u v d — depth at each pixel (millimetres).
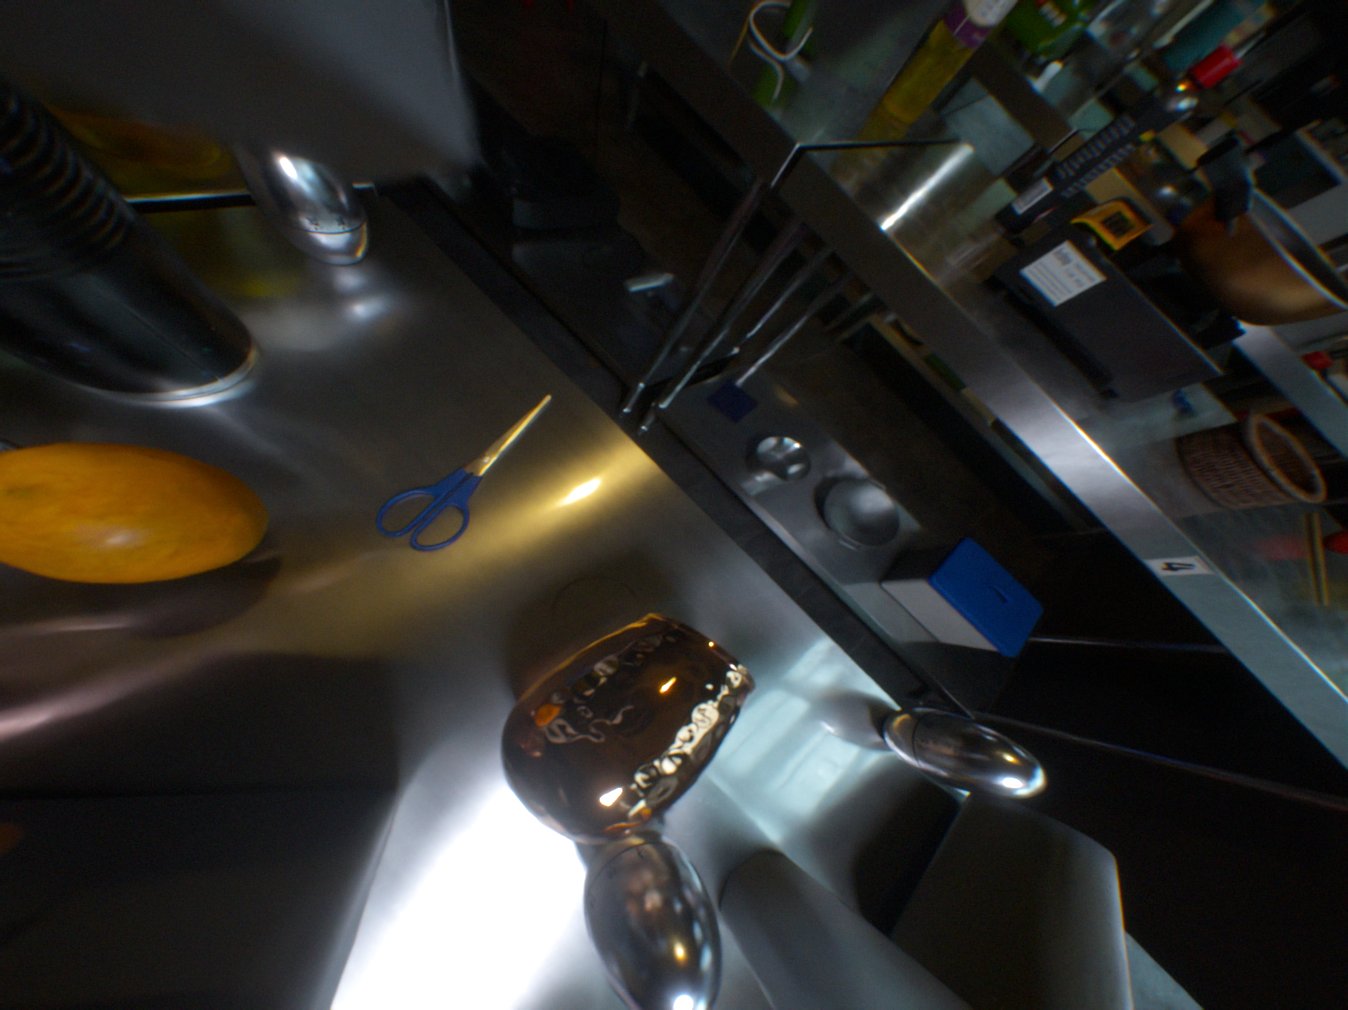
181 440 182
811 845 218
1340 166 3612
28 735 141
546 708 136
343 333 222
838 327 1767
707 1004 119
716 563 254
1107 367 486
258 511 146
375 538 195
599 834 116
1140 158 1096
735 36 505
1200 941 635
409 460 212
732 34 504
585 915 151
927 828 244
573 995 166
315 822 134
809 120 499
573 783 115
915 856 235
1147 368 465
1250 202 343
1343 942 571
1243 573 496
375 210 254
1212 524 511
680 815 201
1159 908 688
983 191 620
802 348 1637
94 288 133
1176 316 452
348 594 185
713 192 1780
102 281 133
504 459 230
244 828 127
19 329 135
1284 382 1000
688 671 141
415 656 186
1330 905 604
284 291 219
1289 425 1751
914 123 615
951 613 984
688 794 205
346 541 191
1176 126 1555
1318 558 582
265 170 178
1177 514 488
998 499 1752
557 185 1109
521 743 129
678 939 128
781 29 522
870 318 1555
